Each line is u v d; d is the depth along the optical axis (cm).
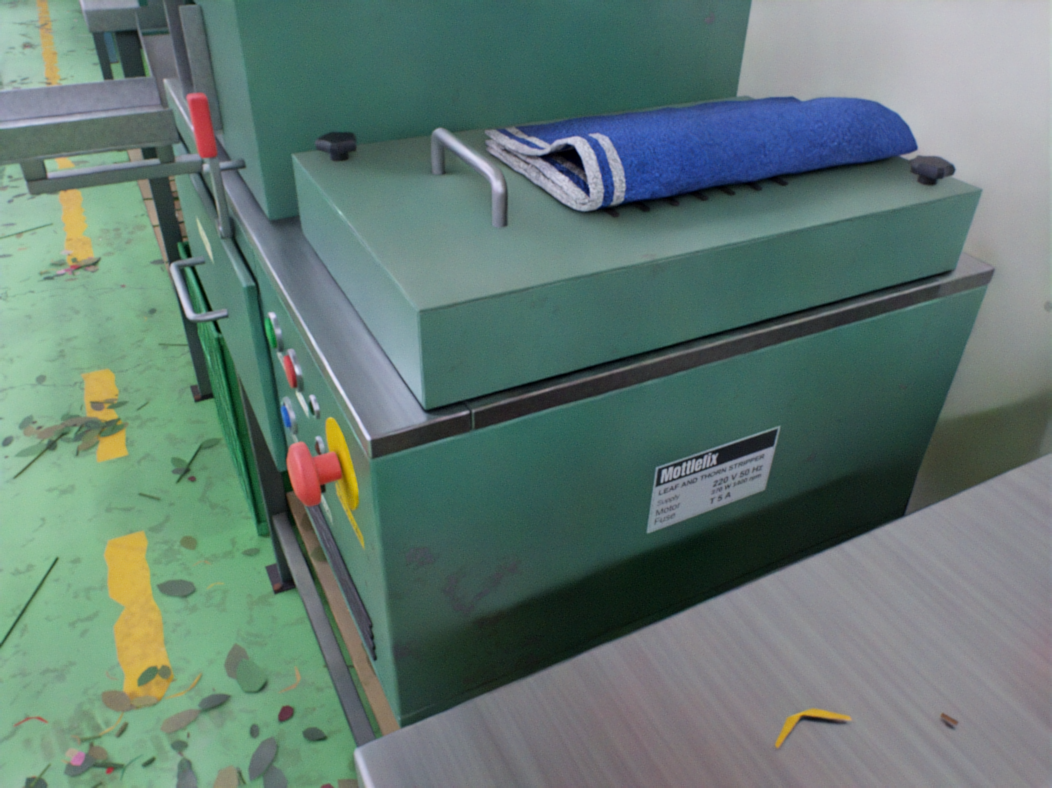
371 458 44.4
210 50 72.3
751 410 57.9
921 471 102.8
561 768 29.7
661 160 52.1
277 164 63.9
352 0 60.2
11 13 555.7
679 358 51.6
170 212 168.8
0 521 158.1
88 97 81.4
